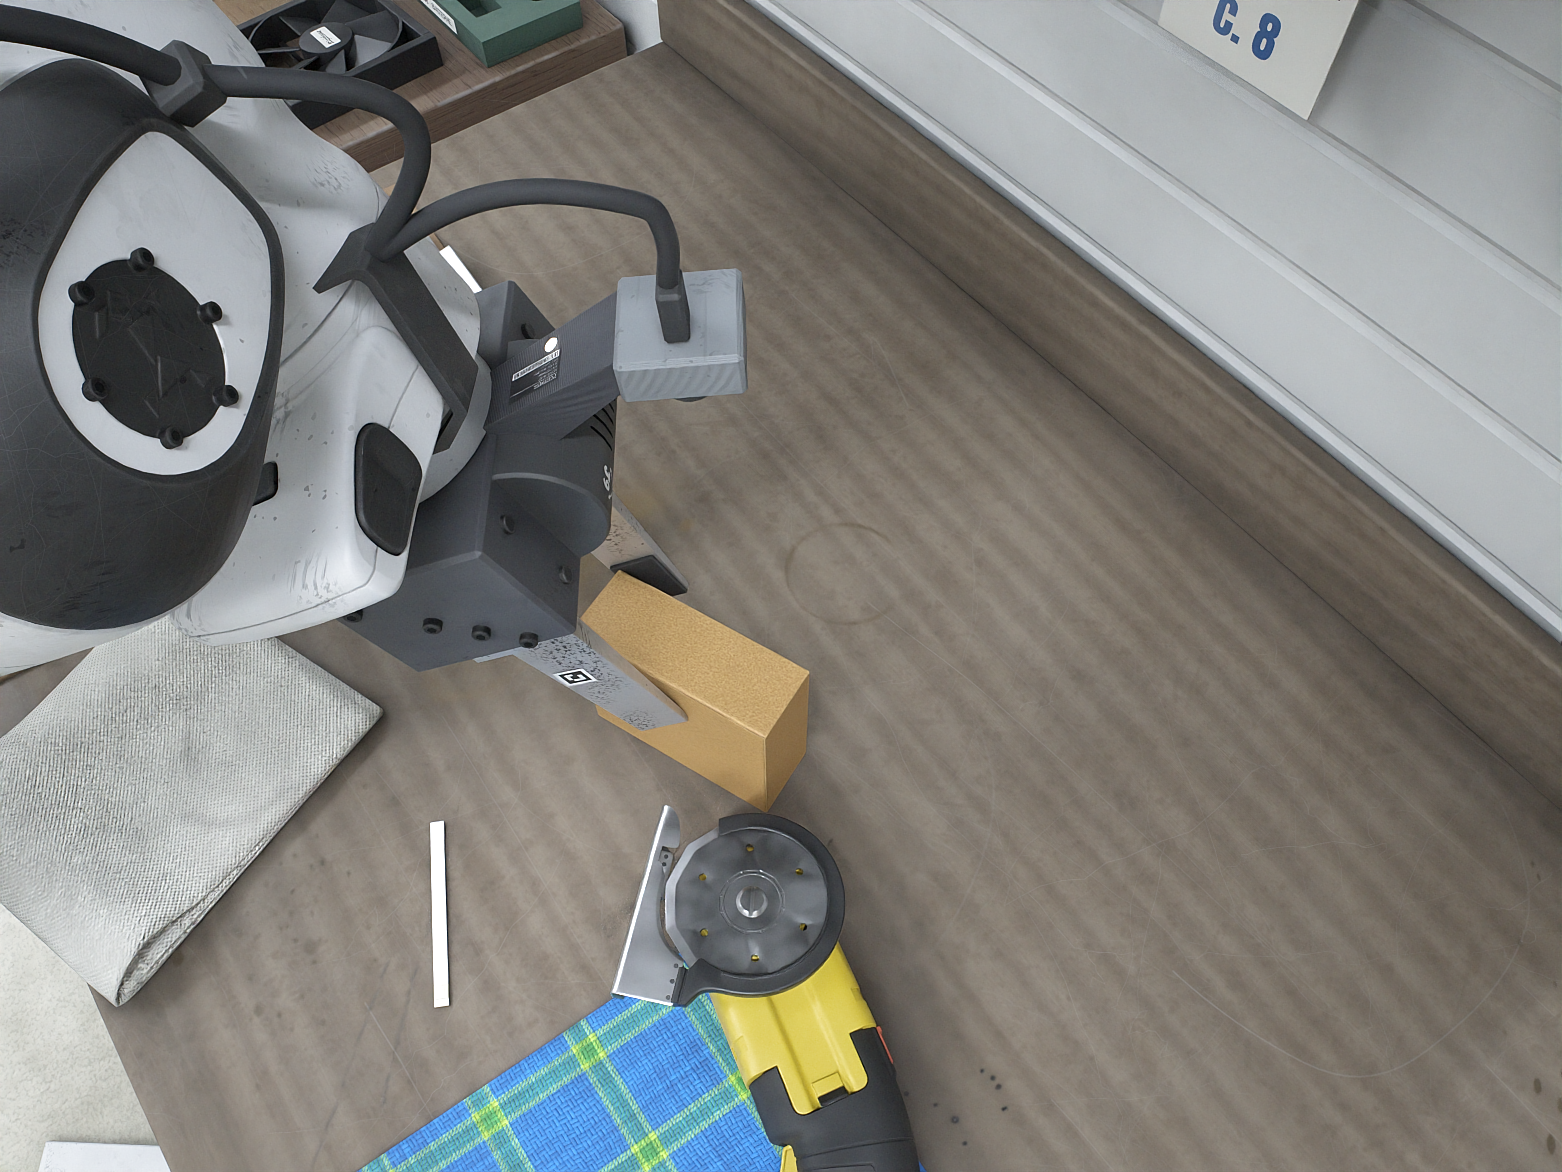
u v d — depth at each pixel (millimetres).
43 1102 1277
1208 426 577
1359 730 539
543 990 479
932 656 561
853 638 566
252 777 520
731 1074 460
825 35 691
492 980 481
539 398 332
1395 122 427
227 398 212
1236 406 554
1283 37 406
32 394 178
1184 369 569
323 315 278
